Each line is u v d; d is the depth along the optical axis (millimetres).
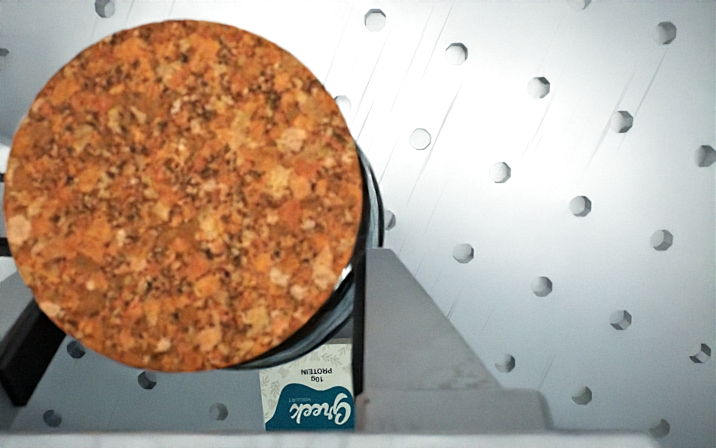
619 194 347
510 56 341
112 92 85
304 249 84
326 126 85
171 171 84
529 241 356
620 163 345
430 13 342
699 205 344
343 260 84
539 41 339
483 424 73
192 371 82
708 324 354
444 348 87
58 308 82
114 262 83
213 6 352
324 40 349
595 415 367
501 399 76
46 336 101
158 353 82
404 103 350
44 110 84
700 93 336
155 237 83
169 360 82
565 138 345
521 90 344
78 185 84
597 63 338
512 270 359
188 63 86
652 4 331
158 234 83
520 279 359
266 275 83
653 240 361
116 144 84
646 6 332
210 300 83
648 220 348
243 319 83
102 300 82
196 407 390
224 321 83
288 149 85
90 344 82
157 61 86
